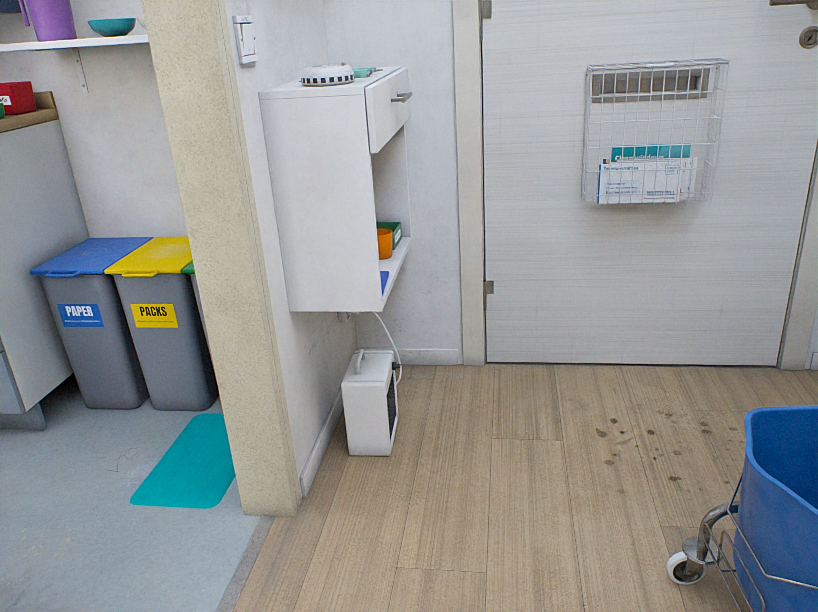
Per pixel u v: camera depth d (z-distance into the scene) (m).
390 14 1.817
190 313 1.914
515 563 1.408
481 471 1.696
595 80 1.808
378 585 1.376
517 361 2.189
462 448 1.791
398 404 2.014
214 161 1.249
